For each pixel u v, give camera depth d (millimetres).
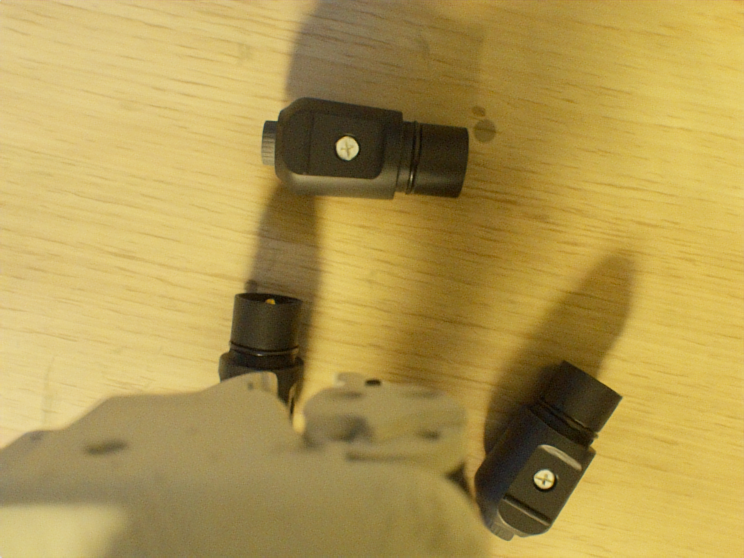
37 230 231
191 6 218
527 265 234
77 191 228
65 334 237
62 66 221
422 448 59
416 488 50
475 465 247
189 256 233
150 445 57
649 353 240
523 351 240
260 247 232
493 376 241
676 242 233
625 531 252
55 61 221
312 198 230
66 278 234
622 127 226
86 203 229
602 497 250
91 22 219
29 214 230
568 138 227
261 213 230
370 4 219
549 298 236
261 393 74
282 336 210
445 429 64
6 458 72
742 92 225
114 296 235
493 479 219
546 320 238
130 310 236
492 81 223
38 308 235
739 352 240
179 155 227
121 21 219
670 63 223
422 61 222
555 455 214
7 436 243
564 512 251
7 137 225
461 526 50
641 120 226
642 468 248
